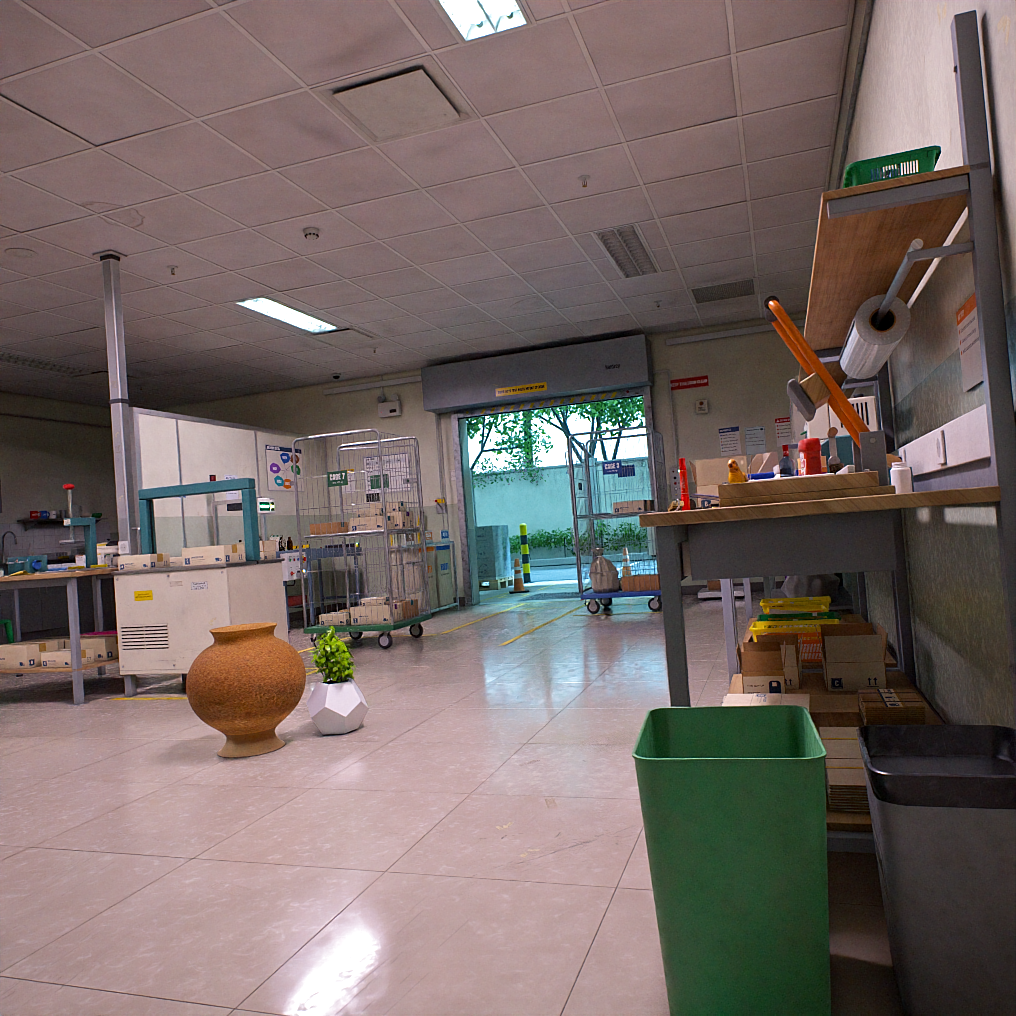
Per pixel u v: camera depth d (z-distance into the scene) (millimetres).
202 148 4095
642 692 3990
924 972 1264
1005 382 1576
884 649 2887
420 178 4627
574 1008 1421
